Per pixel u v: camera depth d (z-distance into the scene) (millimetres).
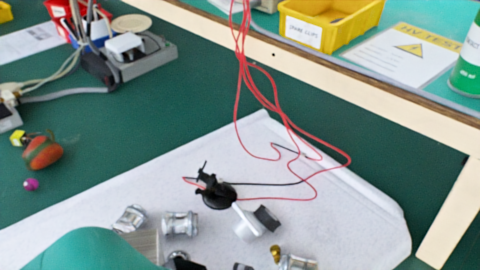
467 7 893
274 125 1065
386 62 710
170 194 896
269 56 807
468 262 801
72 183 965
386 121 1144
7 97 1115
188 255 759
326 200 880
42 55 1434
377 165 1009
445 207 700
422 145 1066
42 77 1323
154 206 869
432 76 674
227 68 1365
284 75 1330
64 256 276
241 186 912
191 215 781
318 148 1058
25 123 1140
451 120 611
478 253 816
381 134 1101
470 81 615
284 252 781
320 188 907
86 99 1228
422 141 1078
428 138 1088
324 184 916
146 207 867
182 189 907
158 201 879
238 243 797
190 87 1277
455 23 831
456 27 817
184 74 1336
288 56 773
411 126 665
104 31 1442
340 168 942
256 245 793
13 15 1691
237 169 953
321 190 902
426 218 884
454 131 617
